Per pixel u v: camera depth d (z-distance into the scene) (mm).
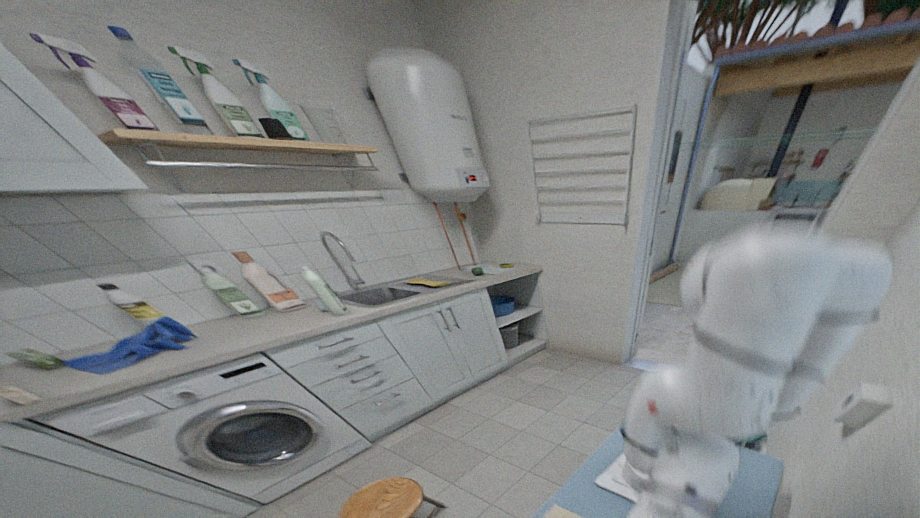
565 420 1980
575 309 2362
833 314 259
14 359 1058
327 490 1559
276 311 1465
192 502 1249
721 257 200
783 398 339
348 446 1683
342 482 1599
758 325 191
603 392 2240
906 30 2870
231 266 1355
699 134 4079
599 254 1918
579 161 1577
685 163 4293
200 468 1211
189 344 1157
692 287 265
